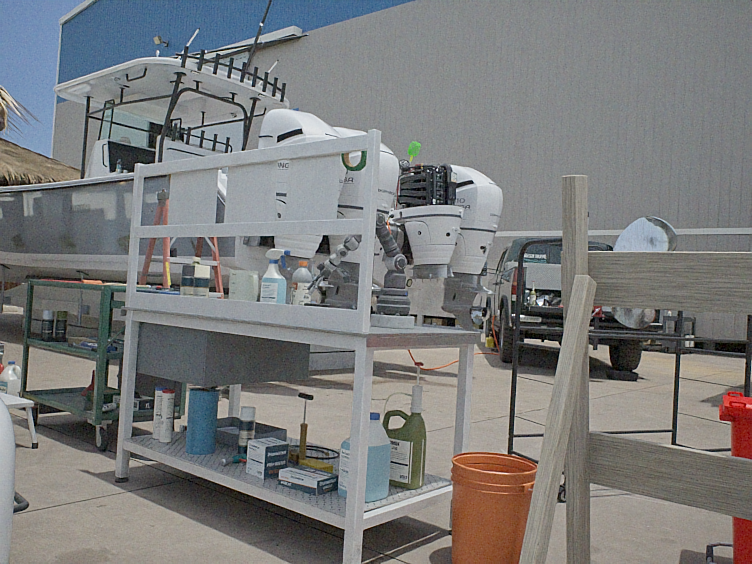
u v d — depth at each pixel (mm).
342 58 24253
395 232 7774
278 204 5914
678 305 1949
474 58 20650
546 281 10938
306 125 5818
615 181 17645
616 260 2051
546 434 1898
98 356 3558
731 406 2291
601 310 8552
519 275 3659
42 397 4125
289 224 2428
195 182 2851
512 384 3649
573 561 2146
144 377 4425
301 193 2433
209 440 2891
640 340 9495
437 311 21014
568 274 2059
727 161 15967
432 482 2660
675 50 16867
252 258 6390
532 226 19091
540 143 19086
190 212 2861
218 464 2733
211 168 2768
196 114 10846
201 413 2873
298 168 2450
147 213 7158
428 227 7426
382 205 6354
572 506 2129
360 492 2181
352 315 2213
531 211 19150
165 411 3036
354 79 23818
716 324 15921
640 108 17345
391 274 2624
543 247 12903
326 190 2353
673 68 16876
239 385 3577
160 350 3009
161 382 4499
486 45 20412
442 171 7568
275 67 26570
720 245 15961
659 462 2030
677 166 16684
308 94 25277
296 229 2403
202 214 2806
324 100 24719
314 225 2347
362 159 2326
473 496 2249
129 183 7376
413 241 7592
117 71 8776
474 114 20548
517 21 19778
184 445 3019
